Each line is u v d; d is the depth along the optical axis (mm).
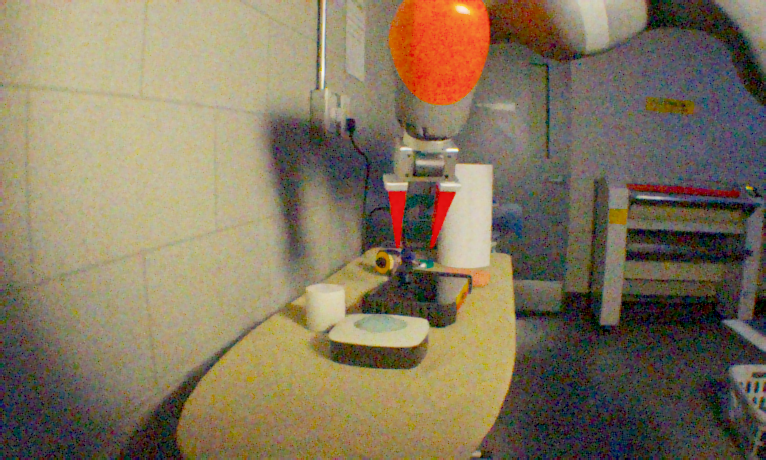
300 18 1153
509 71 3683
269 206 1065
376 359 625
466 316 840
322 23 1240
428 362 648
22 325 450
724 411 2118
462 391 562
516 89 3695
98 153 564
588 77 3695
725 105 3457
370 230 1906
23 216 451
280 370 615
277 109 1074
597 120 3730
